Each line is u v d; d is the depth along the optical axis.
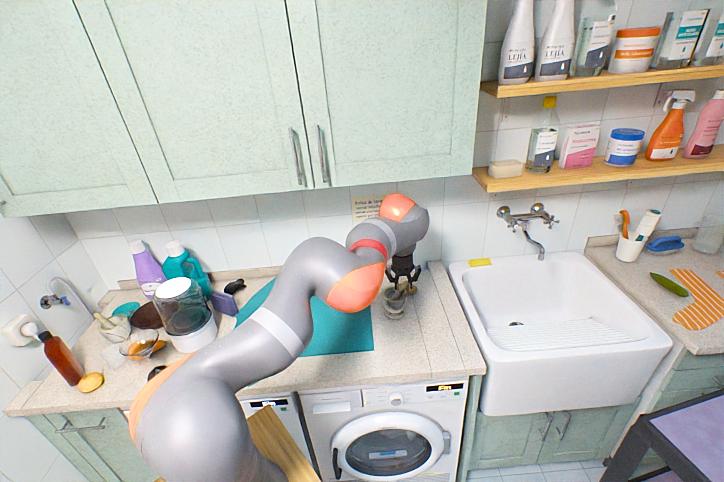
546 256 1.667
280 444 0.985
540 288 1.705
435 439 1.339
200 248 1.598
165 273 1.464
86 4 0.847
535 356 1.193
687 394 1.339
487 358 1.223
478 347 1.301
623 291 1.474
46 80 0.935
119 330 1.319
